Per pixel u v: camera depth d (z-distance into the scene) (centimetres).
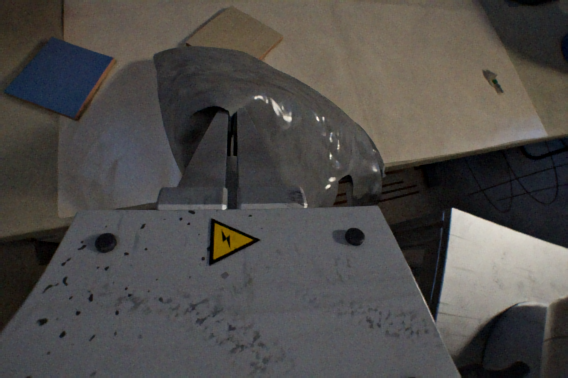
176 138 20.3
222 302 6.0
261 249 7.4
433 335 5.9
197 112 16.9
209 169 11.3
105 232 6.9
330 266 7.2
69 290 5.5
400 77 39.0
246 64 28.0
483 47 46.1
